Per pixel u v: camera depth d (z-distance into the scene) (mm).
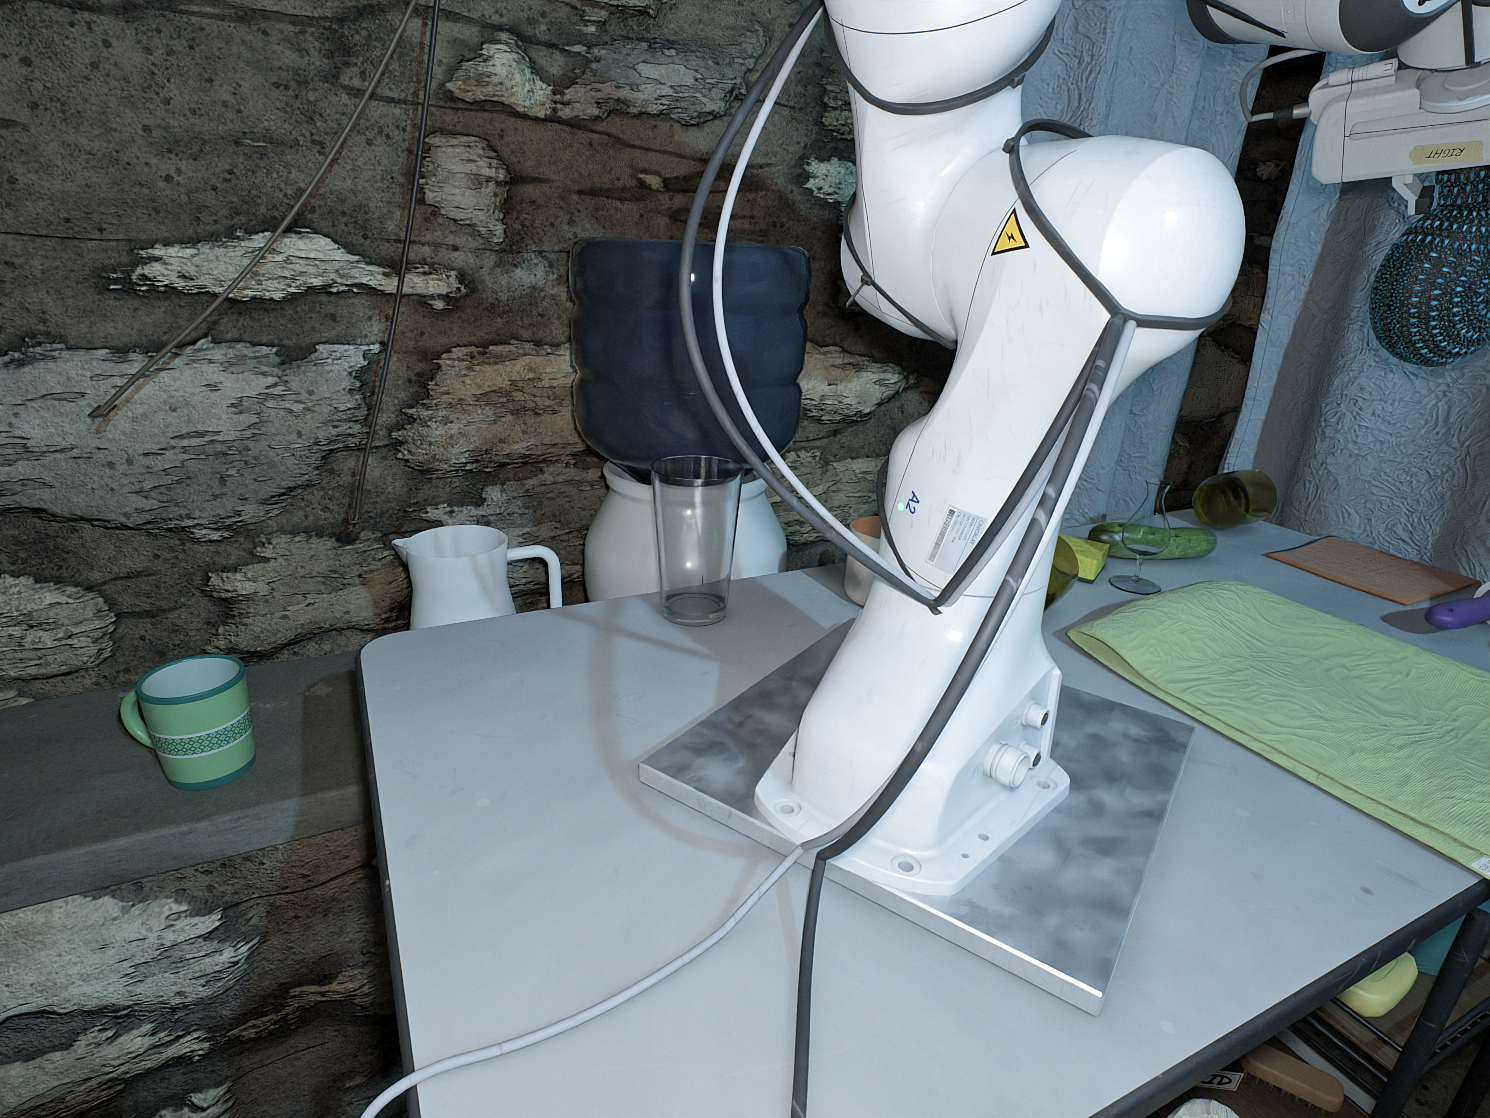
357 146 887
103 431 869
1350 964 437
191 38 803
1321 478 1297
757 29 1046
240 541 976
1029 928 429
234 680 793
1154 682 702
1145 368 405
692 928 440
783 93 1093
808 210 1168
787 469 460
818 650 715
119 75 787
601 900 455
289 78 845
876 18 369
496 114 943
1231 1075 893
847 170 1162
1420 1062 627
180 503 922
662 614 807
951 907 440
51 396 839
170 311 876
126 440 879
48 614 903
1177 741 603
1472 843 517
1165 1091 370
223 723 790
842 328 1256
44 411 841
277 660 1050
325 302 936
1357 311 1224
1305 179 1282
